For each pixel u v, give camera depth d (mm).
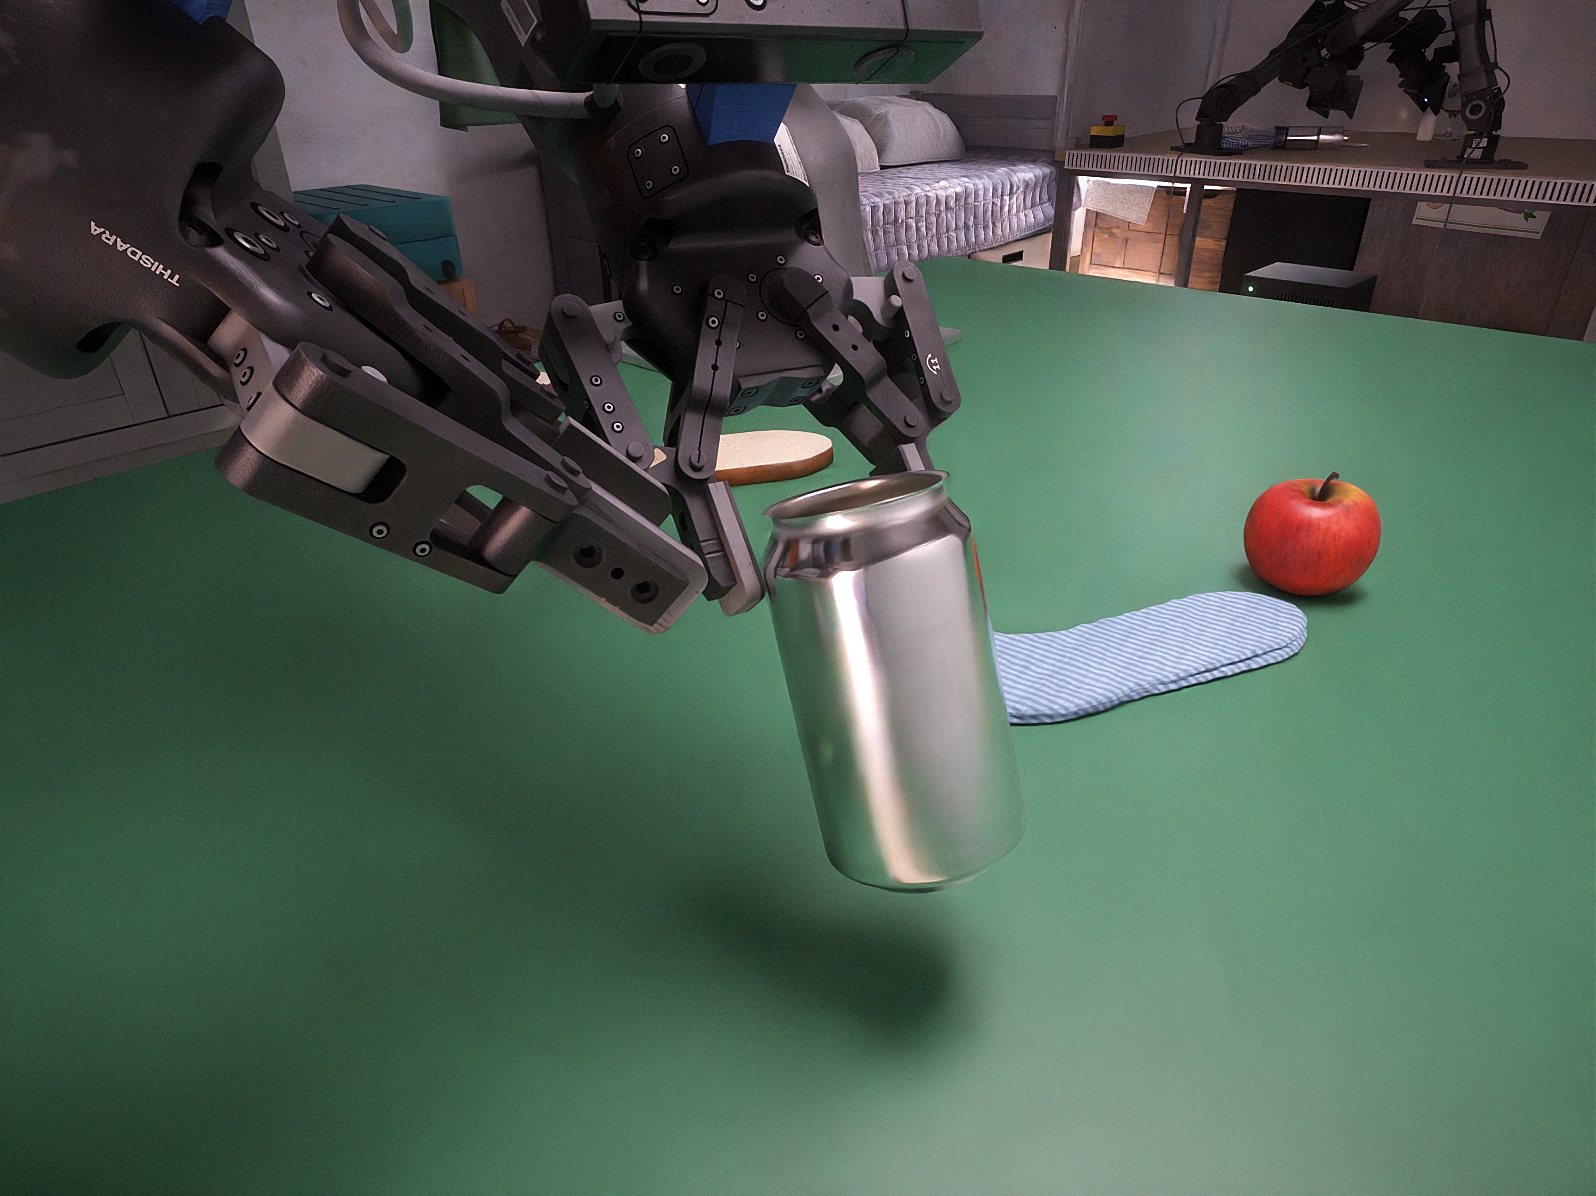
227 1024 332
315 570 622
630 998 338
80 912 377
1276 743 451
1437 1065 310
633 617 231
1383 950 349
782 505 311
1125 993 335
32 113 153
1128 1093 304
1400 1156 285
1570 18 2601
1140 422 826
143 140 160
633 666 518
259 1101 308
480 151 3328
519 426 213
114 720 486
